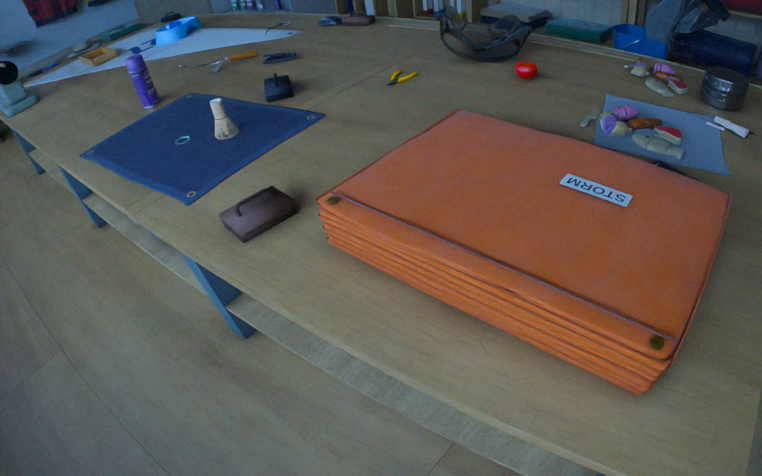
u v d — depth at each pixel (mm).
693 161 873
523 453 828
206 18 2551
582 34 2865
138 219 908
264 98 1322
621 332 466
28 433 1085
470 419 910
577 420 486
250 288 718
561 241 589
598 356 508
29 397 1191
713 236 561
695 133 965
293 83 1392
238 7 4627
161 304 1503
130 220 1611
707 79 1050
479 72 1323
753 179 805
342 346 632
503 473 954
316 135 1095
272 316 1194
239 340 1359
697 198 626
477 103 1153
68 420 1127
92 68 2063
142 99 1384
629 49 2281
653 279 515
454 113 918
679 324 461
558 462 798
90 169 1118
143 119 1331
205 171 1020
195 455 1048
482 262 576
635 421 469
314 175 956
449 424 906
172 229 861
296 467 1017
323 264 746
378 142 1038
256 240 810
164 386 1232
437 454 1018
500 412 511
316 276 726
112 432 1099
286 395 1193
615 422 473
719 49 2294
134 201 959
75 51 3408
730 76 1021
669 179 669
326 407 1155
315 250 774
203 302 1497
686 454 419
